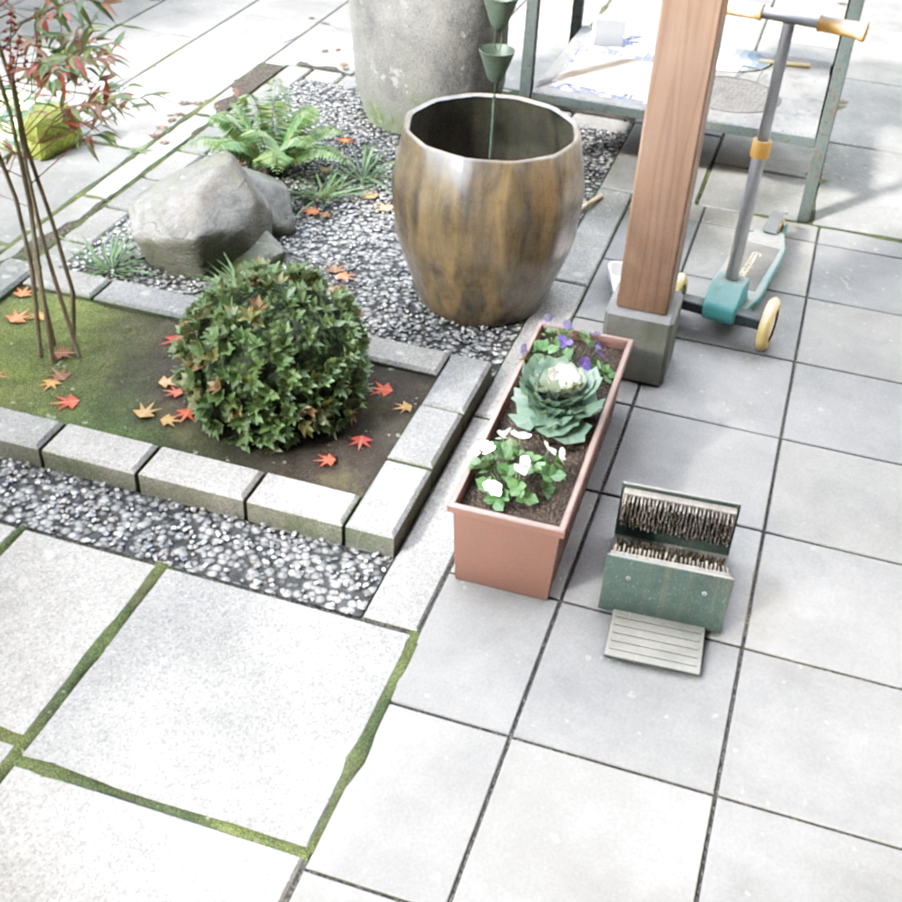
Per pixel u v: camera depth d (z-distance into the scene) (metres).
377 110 3.407
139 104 2.137
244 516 2.062
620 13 4.431
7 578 1.915
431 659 1.820
